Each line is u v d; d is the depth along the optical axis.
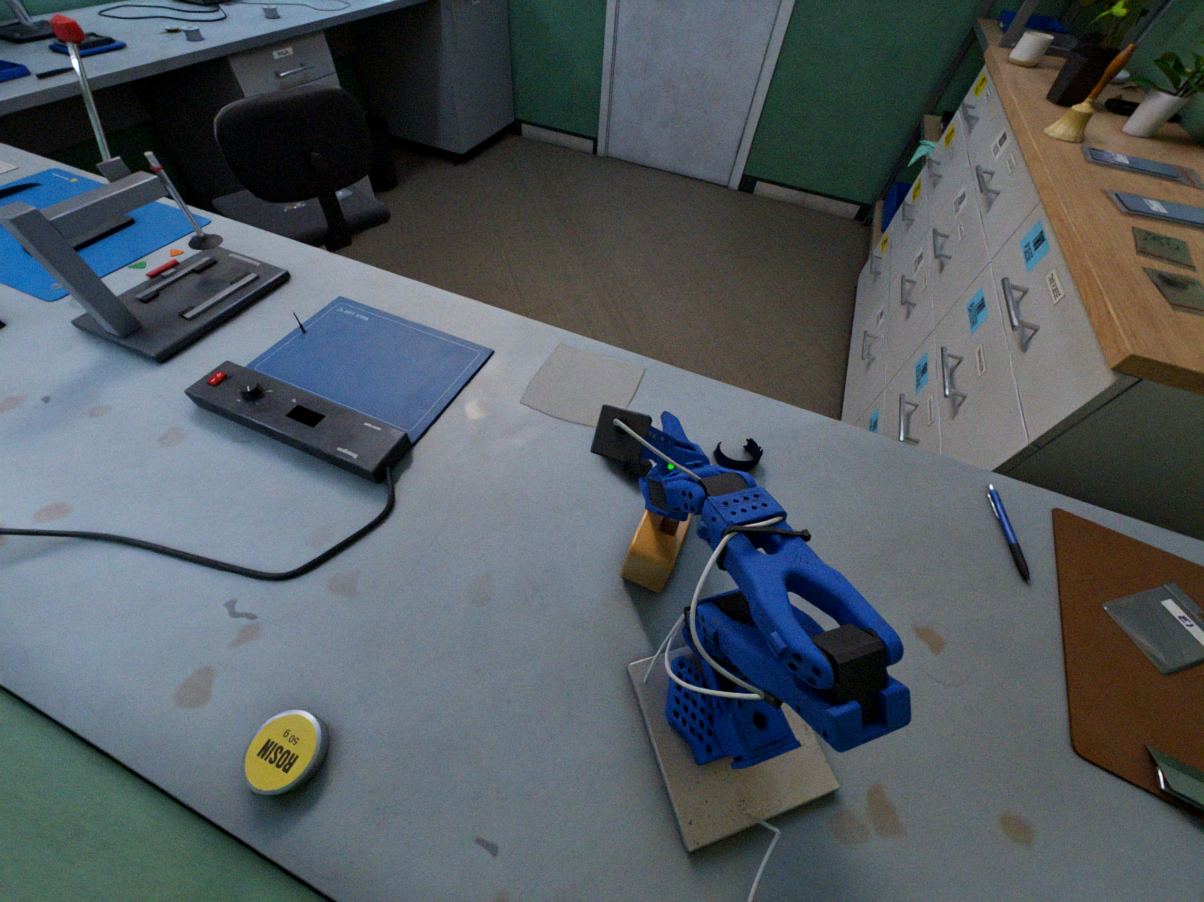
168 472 0.550
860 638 0.244
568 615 0.481
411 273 2.172
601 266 2.315
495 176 2.830
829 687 0.235
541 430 0.627
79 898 0.224
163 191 0.636
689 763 0.399
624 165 3.050
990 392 0.857
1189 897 0.379
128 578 0.474
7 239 0.798
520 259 2.304
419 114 2.721
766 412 0.676
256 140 1.153
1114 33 1.101
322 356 0.676
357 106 1.279
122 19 1.589
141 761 0.386
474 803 0.384
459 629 0.466
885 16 2.155
